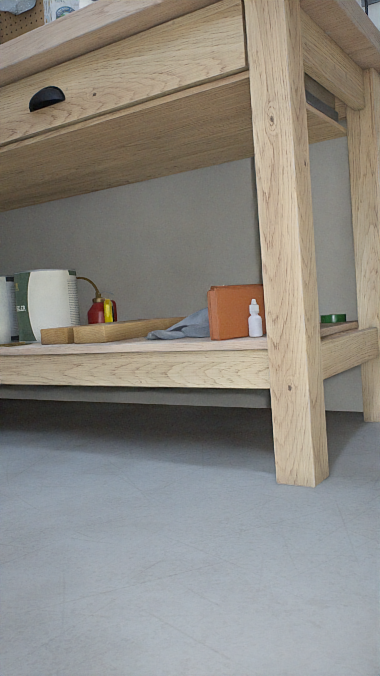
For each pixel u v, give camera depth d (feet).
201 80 3.381
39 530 2.848
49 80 4.002
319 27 3.689
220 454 4.018
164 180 5.999
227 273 5.697
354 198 4.587
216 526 2.733
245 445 4.216
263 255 3.217
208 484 3.374
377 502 2.890
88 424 5.433
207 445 4.299
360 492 3.051
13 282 5.497
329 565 2.257
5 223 7.329
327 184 5.093
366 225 4.555
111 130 4.049
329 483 3.233
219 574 2.250
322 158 5.098
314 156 5.134
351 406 5.146
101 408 6.269
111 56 3.703
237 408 5.686
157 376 3.771
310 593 2.056
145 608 2.036
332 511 2.814
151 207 6.114
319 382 3.278
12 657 1.802
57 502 3.251
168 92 3.533
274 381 3.246
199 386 3.604
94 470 3.849
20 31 6.806
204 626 1.896
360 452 3.810
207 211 5.758
